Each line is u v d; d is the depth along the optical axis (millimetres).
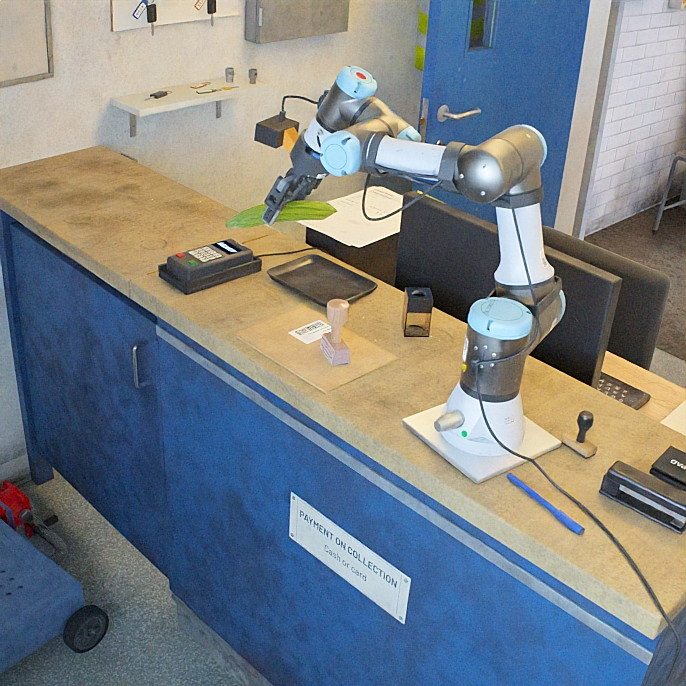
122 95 2464
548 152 3372
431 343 1638
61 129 2375
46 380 2468
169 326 1843
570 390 1530
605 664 1262
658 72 4562
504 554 1345
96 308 2101
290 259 1899
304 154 1480
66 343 2289
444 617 1497
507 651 1409
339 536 1639
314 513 1674
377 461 1396
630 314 2213
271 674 2020
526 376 1560
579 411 1477
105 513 2462
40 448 2676
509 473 1314
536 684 1383
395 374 1542
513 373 1302
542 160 1325
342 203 2120
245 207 2960
